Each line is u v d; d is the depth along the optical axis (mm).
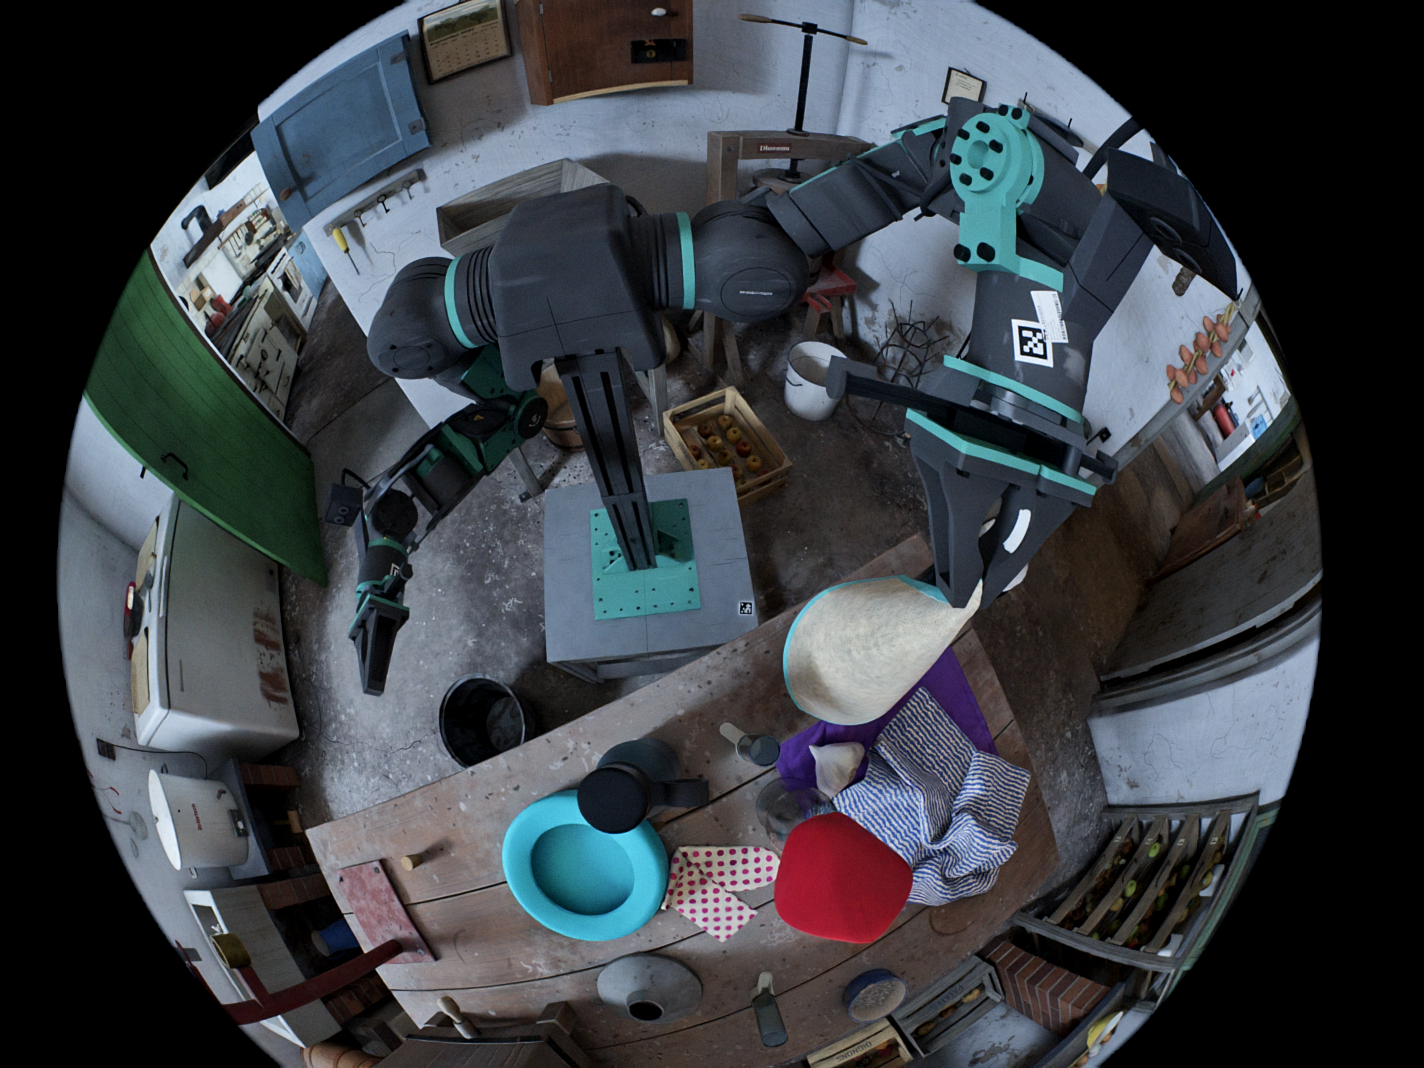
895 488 1577
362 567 357
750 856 457
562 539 998
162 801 341
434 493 443
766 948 413
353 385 1853
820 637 307
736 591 957
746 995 385
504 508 1556
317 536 1500
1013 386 114
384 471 1642
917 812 462
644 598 943
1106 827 1059
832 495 1564
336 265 736
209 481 745
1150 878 600
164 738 515
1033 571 1467
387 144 413
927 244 1087
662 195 1151
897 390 130
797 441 1637
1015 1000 655
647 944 417
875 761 468
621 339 343
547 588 961
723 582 964
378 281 899
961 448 124
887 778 449
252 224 1228
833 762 450
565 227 240
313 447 1722
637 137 877
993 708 506
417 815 463
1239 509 679
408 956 368
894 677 250
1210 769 481
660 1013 344
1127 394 676
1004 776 458
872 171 191
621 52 445
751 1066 327
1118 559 1486
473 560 1492
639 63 497
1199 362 323
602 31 355
